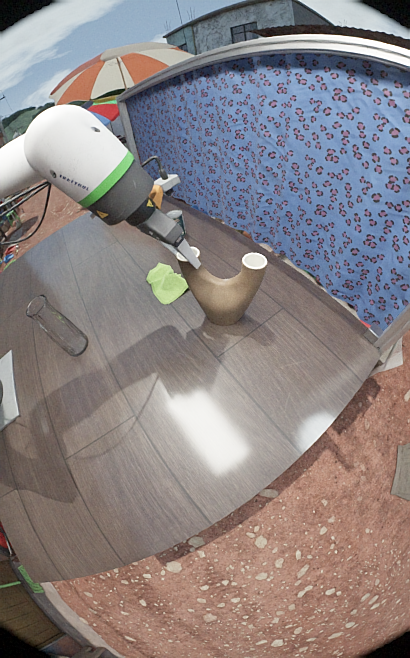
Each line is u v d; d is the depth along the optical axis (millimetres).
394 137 178
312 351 500
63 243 948
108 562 254
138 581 645
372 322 507
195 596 583
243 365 501
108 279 718
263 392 461
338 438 1067
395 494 751
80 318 632
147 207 282
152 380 500
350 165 313
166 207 985
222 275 666
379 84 110
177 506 341
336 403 423
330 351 494
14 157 162
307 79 209
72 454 405
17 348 596
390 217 309
